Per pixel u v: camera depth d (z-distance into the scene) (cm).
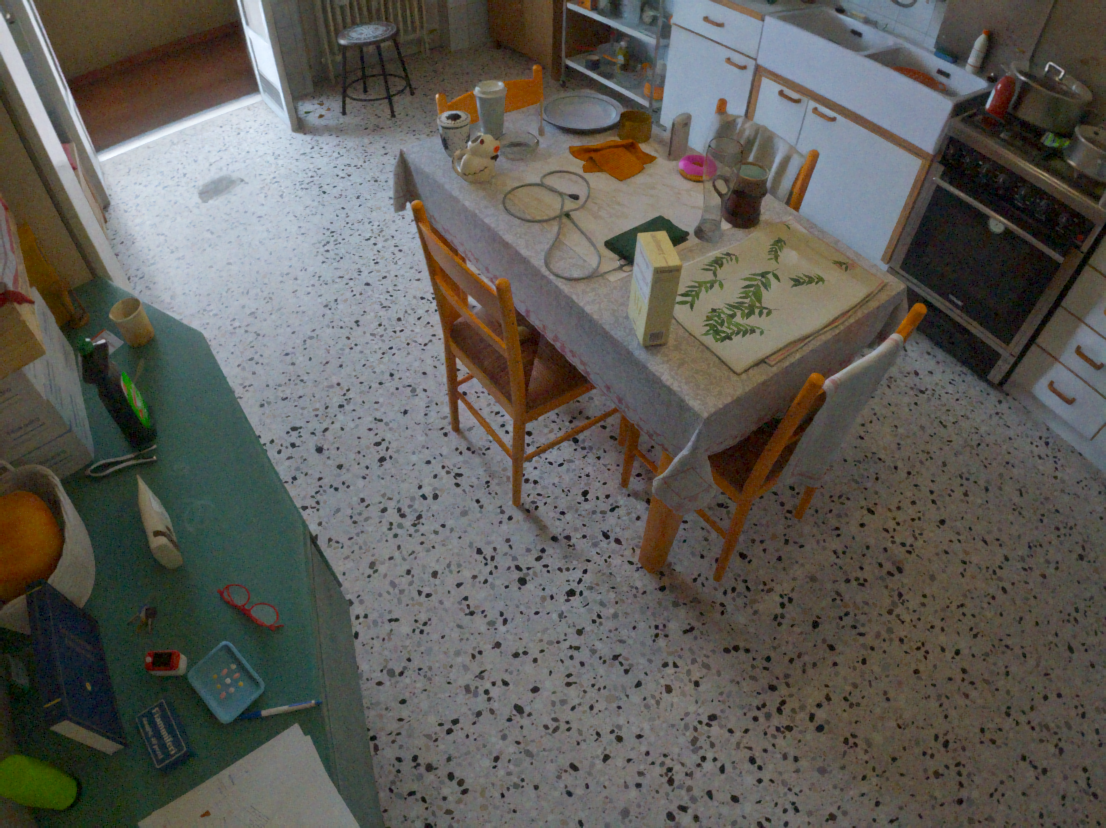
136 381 134.1
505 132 186.0
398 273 264.2
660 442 135.9
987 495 196.8
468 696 159.3
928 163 219.0
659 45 301.5
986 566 180.4
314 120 355.2
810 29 260.1
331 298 254.6
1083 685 154.2
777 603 175.3
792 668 163.3
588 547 186.7
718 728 153.9
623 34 374.8
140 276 266.1
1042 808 134.3
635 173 170.6
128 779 82.9
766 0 252.4
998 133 179.7
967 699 155.0
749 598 176.4
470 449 208.4
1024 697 153.9
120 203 306.0
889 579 179.0
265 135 345.6
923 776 143.1
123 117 375.4
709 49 278.0
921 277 226.4
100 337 142.8
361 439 210.5
